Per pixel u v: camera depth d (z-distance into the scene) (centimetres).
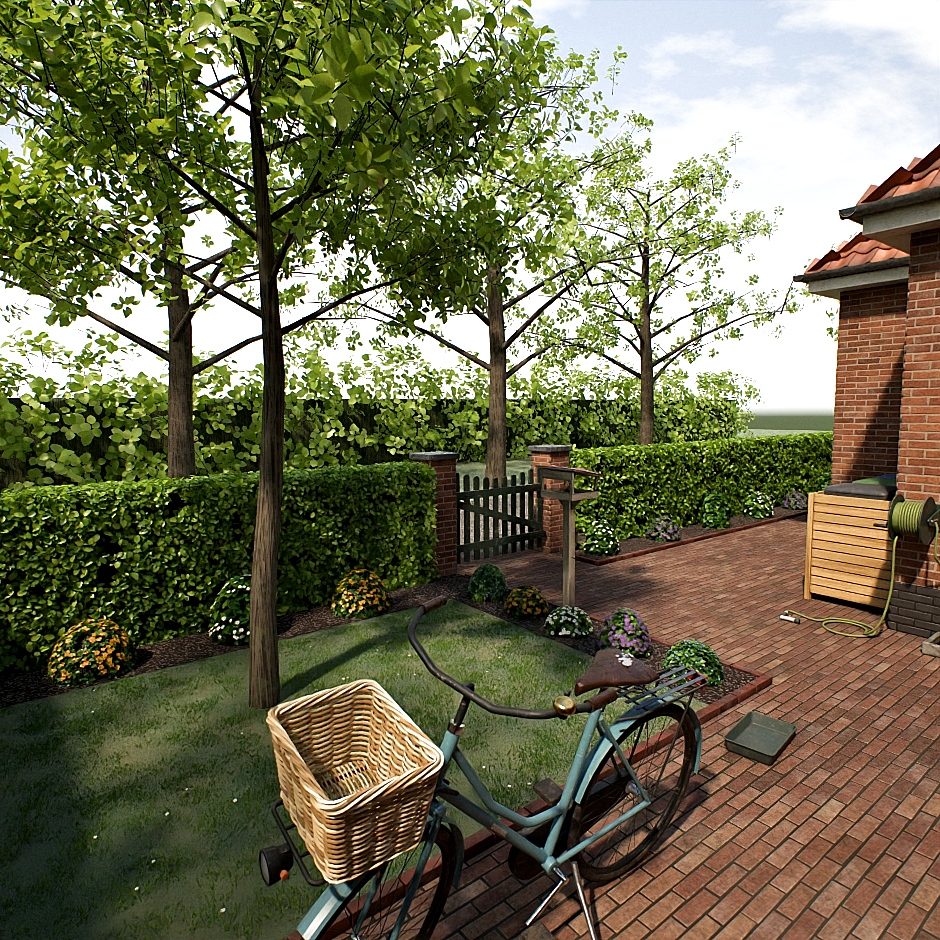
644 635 423.2
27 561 408.5
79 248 342.4
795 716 346.8
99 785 284.4
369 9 203.0
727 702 355.1
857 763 300.6
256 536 353.5
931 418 448.9
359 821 124.8
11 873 230.5
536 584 611.7
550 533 739.1
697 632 477.7
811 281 682.0
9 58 328.6
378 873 151.8
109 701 366.8
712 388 2913.9
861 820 259.4
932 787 281.4
